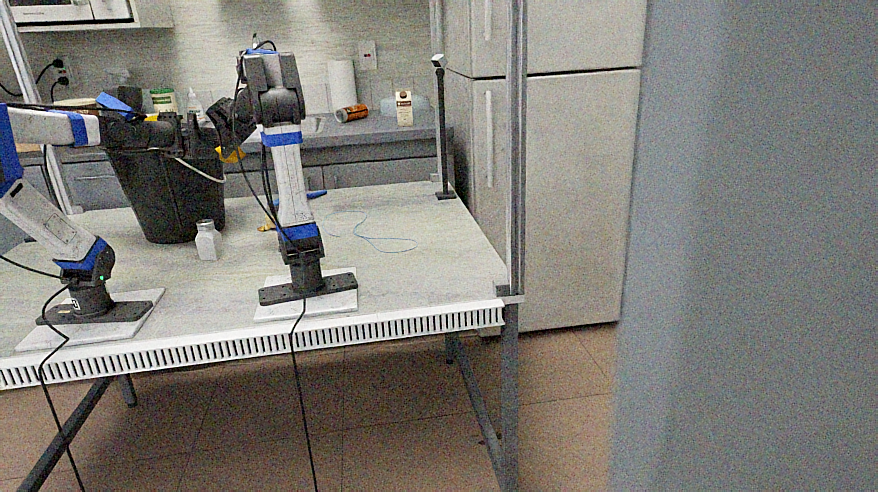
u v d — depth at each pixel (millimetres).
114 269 1350
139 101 1154
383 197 1799
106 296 1093
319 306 1092
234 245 1460
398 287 1176
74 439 1922
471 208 2190
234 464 1766
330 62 2354
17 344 1038
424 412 1949
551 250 2205
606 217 2186
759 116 156
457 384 2088
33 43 2297
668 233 178
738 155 159
